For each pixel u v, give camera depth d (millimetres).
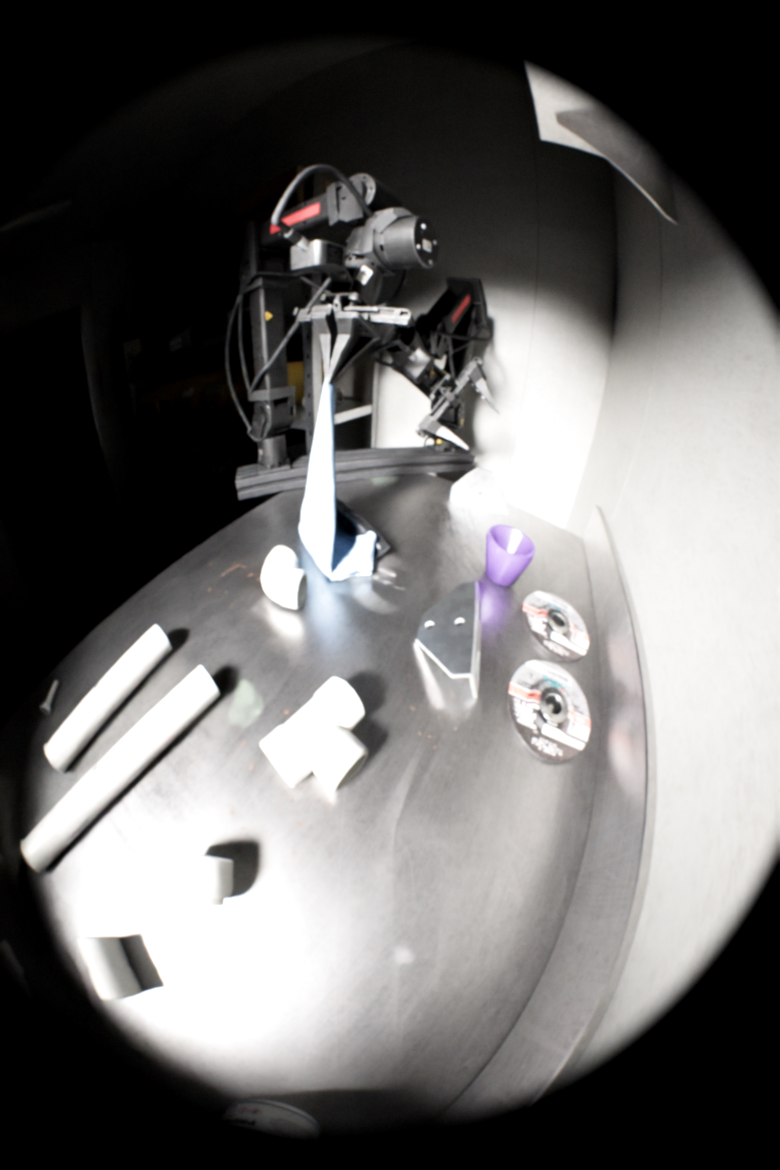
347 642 315
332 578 380
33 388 2643
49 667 1110
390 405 944
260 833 175
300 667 291
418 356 352
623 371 344
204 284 753
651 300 155
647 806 94
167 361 971
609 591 308
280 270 331
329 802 198
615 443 404
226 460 1183
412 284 649
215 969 84
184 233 825
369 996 83
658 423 216
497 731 237
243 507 1470
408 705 262
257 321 376
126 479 2129
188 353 865
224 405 938
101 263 846
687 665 120
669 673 144
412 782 210
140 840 145
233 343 877
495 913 121
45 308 646
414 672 289
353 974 97
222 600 355
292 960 103
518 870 143
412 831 180
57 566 1866
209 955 92
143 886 117
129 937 76
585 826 153
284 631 324
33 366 2329
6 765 121
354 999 81
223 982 77
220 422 1449
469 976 86
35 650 1166
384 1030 58
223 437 1191
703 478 120
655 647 180
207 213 701
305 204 203
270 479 557
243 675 280
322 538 364
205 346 797
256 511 523
